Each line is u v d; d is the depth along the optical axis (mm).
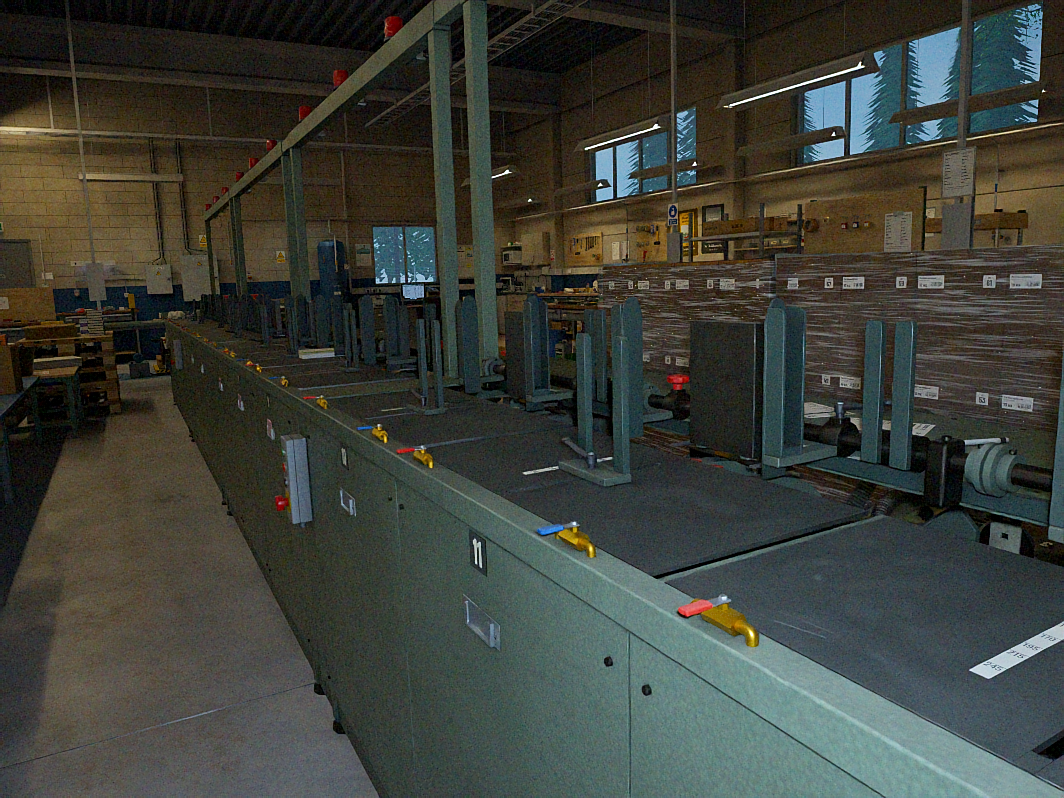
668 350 3619
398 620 1328
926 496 902
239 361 2870
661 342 3670
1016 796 384
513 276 16194
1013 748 423
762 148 9039
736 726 565
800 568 698
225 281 13359
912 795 425
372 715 1576
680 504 906
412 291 14831
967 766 409
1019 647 535
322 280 13807
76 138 11964
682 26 9279
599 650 731
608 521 852
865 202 5417
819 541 766
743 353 1096
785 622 591
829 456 1007
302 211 3853
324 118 3164
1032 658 520
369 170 14380
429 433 1382
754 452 1102
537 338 1551
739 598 638
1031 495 890
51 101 11730
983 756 417
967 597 622
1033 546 1234
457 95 12960
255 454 2709
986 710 461
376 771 1602
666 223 11568
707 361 1166
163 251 12805
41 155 11758
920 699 477
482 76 1907
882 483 1028
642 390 1269
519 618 885
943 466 880
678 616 609
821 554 730
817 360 2845
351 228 14351
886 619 589
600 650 730
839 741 469
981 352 2293
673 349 3595
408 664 1303
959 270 2326
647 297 3718
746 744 557
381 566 1387
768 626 586
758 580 674
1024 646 536
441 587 1111
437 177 2163
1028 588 634
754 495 932
